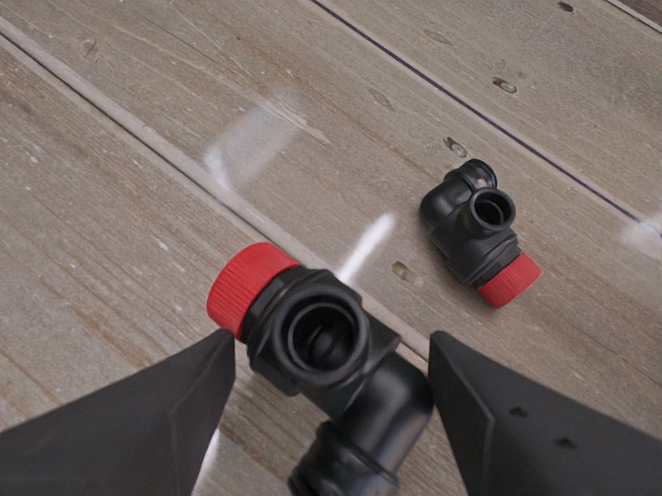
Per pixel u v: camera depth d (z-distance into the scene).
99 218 0.222
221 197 0.232
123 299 0.211
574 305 0.232
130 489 0.062
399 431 0.103
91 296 0.210
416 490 0.197
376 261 0.229
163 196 0.229
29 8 0.257
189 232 0.224
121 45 0.256
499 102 0.269
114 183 0.229
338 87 0.261
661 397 0.221
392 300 0.223
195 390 0.086
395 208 0.240
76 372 0.199
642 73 0.286
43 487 0.055
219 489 0.190
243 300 0.115
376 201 0.240
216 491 0.190
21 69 0.245
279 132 0.248
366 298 0.222
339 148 0.248
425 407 0.106
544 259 0.238
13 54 0.247
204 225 0.226
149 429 0.070
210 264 0.220
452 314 0.224
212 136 0.243
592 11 0.299
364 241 0.232
